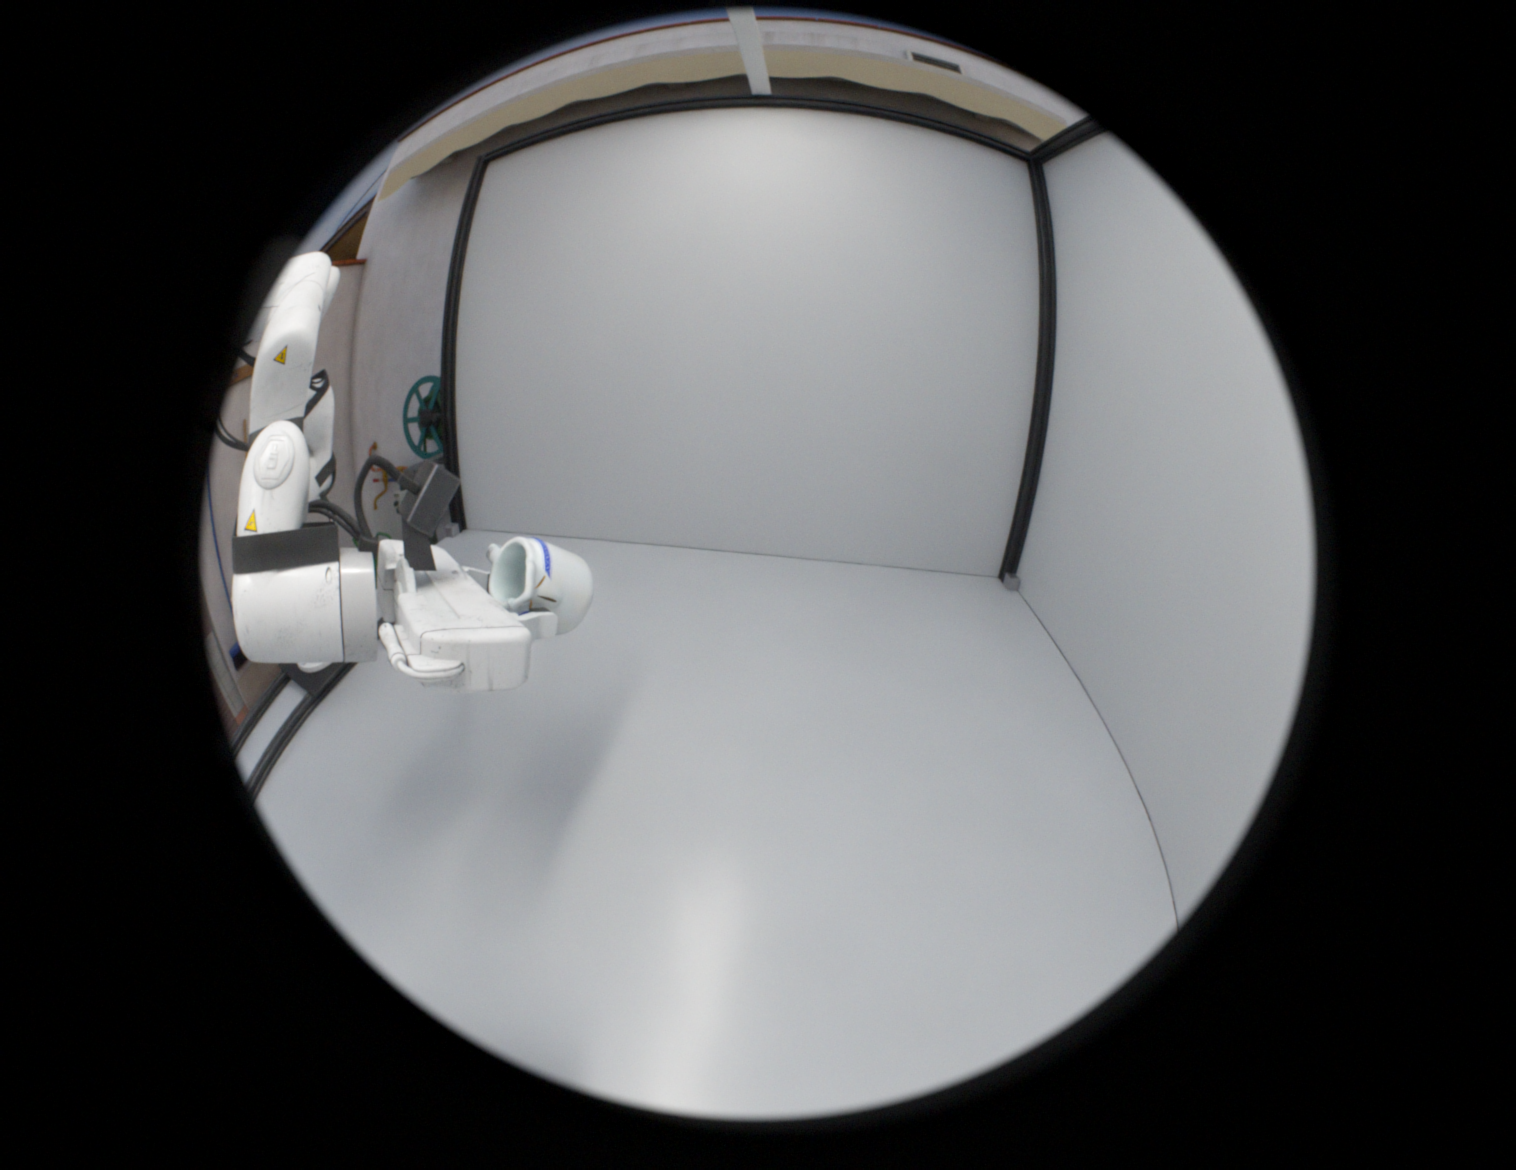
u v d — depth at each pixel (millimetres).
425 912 217
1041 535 796
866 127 553
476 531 994
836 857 366
